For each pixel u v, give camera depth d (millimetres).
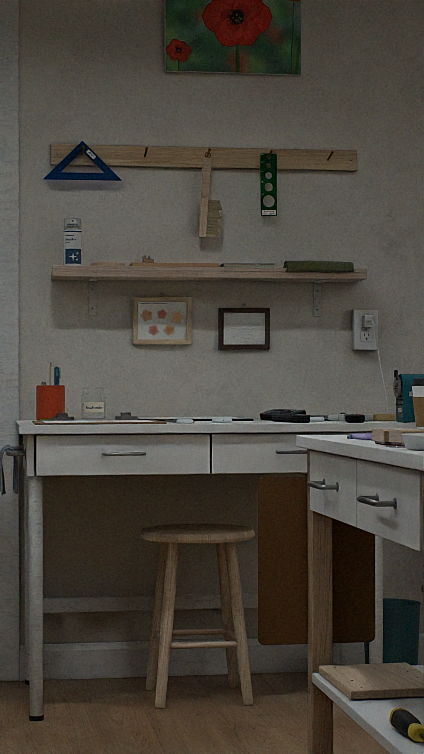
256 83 4249
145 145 4199
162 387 4200
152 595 4132
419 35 4324
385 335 4300
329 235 4278
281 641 2745
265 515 2742
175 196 4211
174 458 3645
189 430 3640
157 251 4201
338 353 4278
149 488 4192
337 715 3669
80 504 4162
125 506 4181
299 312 4262
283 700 3849
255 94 4249
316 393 4268
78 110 4171
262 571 2741
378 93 4304
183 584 4204
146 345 4194
